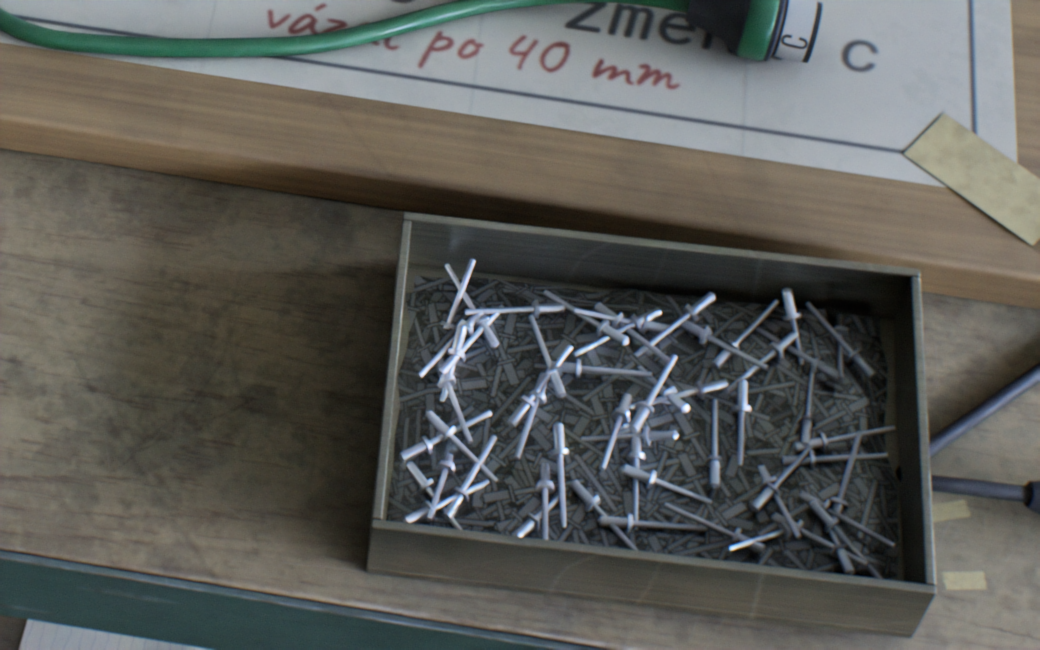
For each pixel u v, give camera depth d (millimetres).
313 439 756
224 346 775
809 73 828
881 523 732
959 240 791
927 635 728
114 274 789
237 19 830
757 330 771
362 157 799
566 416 754
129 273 789
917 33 841
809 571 701
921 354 745
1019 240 792
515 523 732
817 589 704
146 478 746
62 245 794
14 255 791
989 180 805
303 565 731
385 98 813
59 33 815
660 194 796
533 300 780
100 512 738
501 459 745
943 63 834
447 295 781
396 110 811
